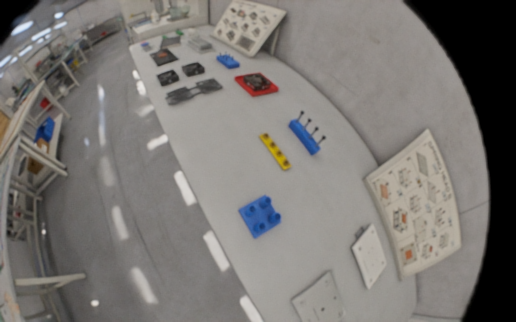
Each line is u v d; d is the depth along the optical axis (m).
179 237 1.109
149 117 1.426
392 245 0.322
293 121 0.405
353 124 0.460
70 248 1.026
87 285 0.948
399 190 0.292
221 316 0.953
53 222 1.080
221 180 0.377
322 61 0.404
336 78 0.404
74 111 1.546
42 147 0.994
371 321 0.259
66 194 1.172
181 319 0.936
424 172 0.200
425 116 0.143
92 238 1.071
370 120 0.374
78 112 1.528
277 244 0.337
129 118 1.430
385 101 0.271
